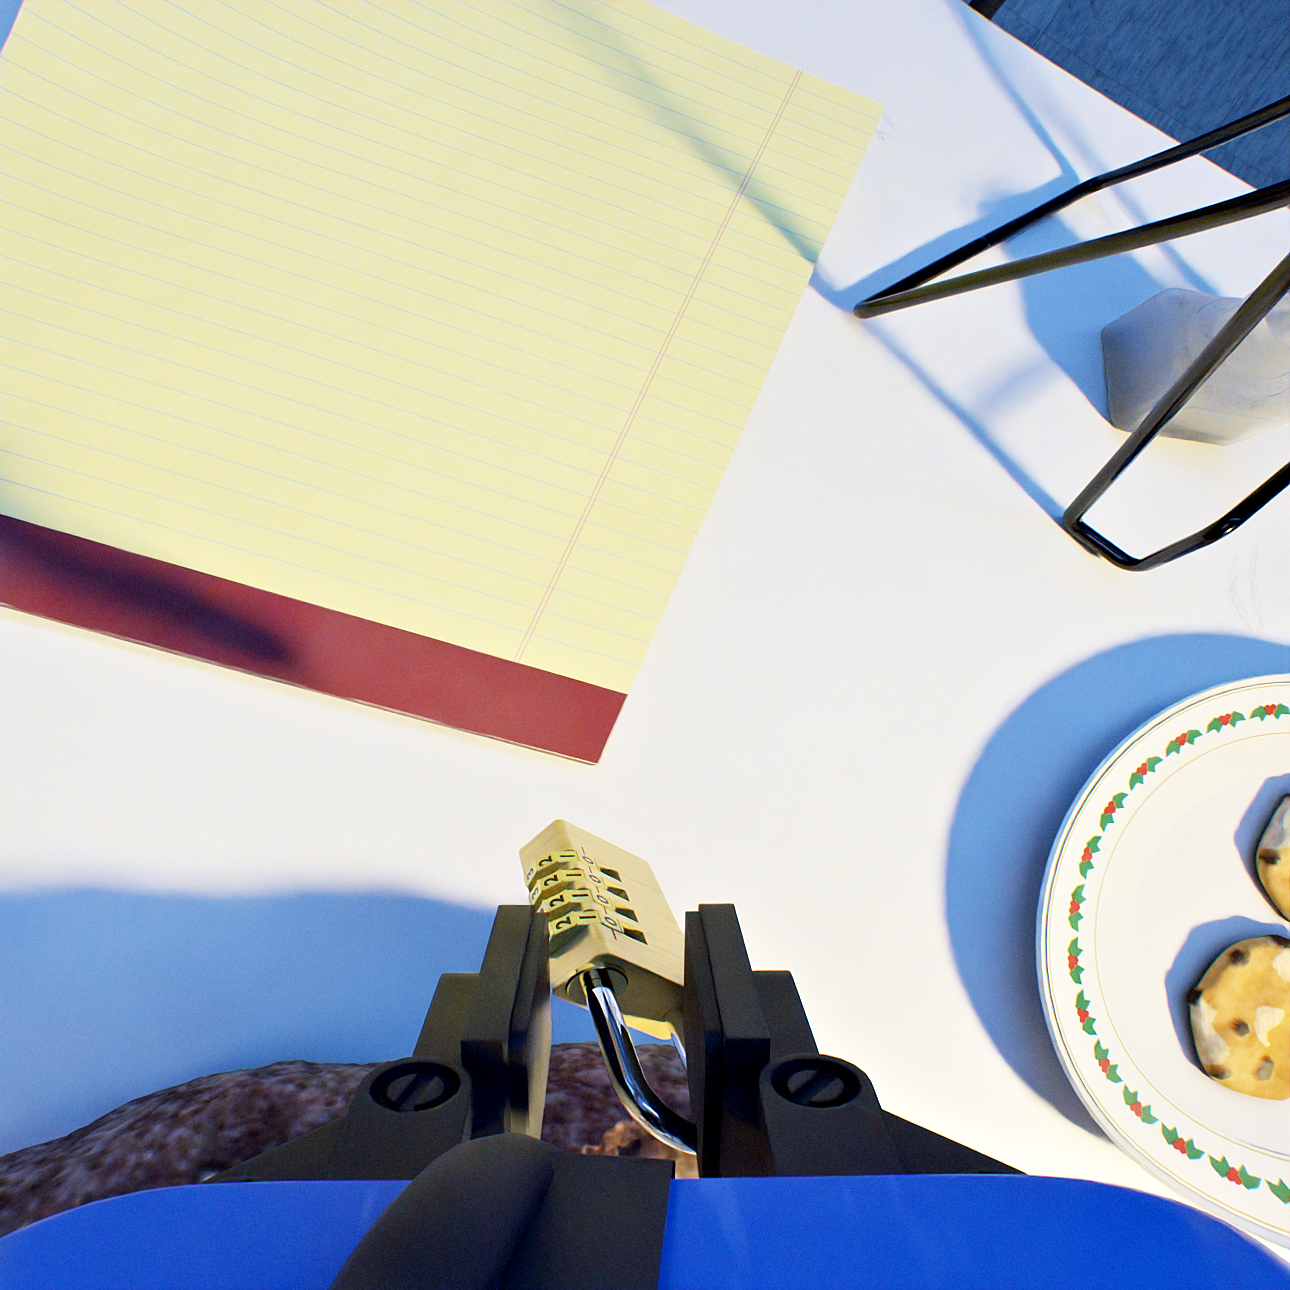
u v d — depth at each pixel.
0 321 0.245
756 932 0.273
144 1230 0.071
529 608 0.266
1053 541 0.323
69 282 0.251
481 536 0.267
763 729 0.285
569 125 0.298
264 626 0.247
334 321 0.267
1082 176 0.359
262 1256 0.068
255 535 0.252
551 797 0.265
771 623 0.292
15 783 0.233
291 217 0.270
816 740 0.289
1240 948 0.298
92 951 0.231
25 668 0.238
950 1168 0.100
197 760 0.245
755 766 0.282
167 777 0.242
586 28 0.307
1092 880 0.289
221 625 0.245
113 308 0.253
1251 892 0.312
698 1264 0.067
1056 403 0.335
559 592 0.269
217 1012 0.235
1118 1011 0.287
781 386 0.308
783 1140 0.098
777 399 0.307
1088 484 0.302
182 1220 0.072
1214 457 0.349
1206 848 0.311
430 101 0.288
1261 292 0.216
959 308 0.332
